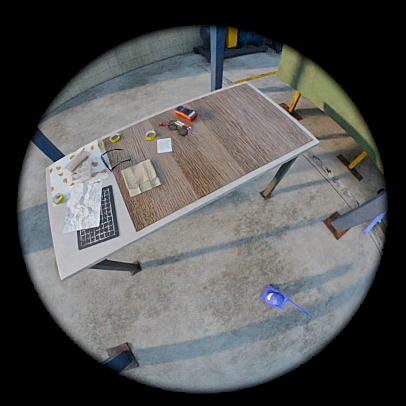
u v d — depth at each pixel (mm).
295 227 1482
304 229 1471
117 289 1331
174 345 1158
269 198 1605
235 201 1606
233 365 1085
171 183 825
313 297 1244
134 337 1183
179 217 766
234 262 1388
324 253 1377
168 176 842
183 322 1224
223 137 931
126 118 2152
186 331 1197
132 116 2161
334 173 1694
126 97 2361
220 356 1117
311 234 1450
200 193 797
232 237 1471
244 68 2580
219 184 812
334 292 1244
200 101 1069
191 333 1191
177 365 1098
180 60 2777
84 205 796
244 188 1657
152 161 883
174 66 2683
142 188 817
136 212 771
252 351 1119
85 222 760
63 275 667
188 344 1159
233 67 2599
